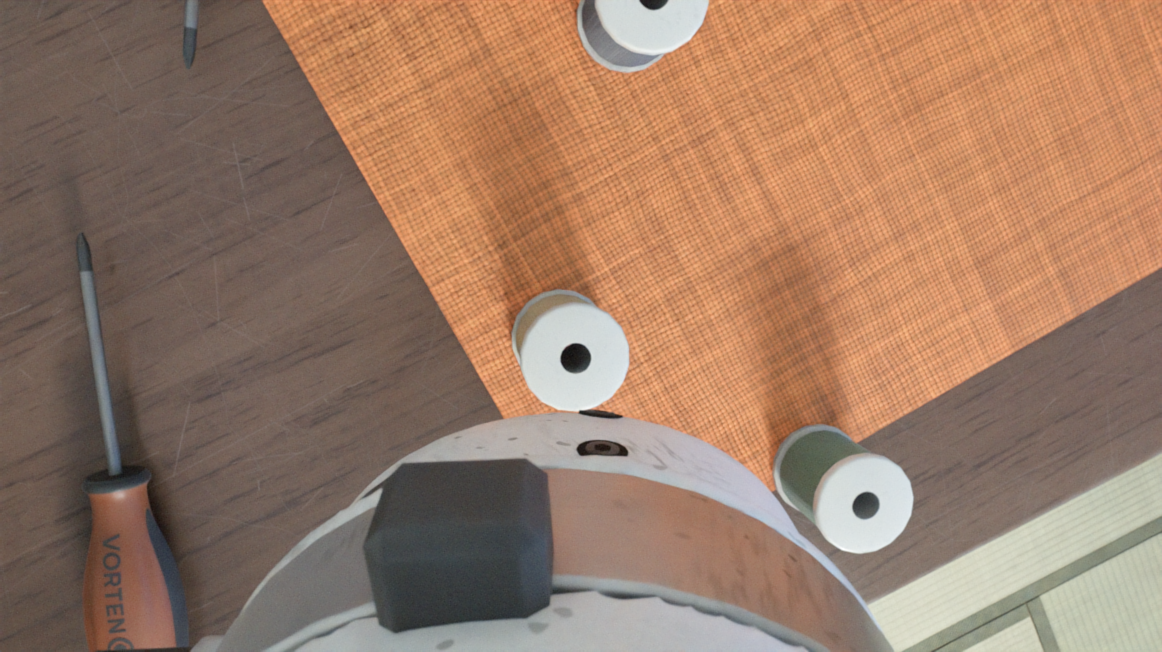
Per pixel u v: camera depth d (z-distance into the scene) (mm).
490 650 54
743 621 62
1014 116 283
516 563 55
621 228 271
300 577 74
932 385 293
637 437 122
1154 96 288
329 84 253
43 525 262
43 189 248
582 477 78
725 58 267
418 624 57
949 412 297
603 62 259
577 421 127
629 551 66
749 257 278
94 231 251
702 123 269
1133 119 288
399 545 55
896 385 291
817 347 285
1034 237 290
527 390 274
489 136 261
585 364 242
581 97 263
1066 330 299
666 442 123
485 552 54
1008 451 303
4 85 242
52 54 243
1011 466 304
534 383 236
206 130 251
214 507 268
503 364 272
